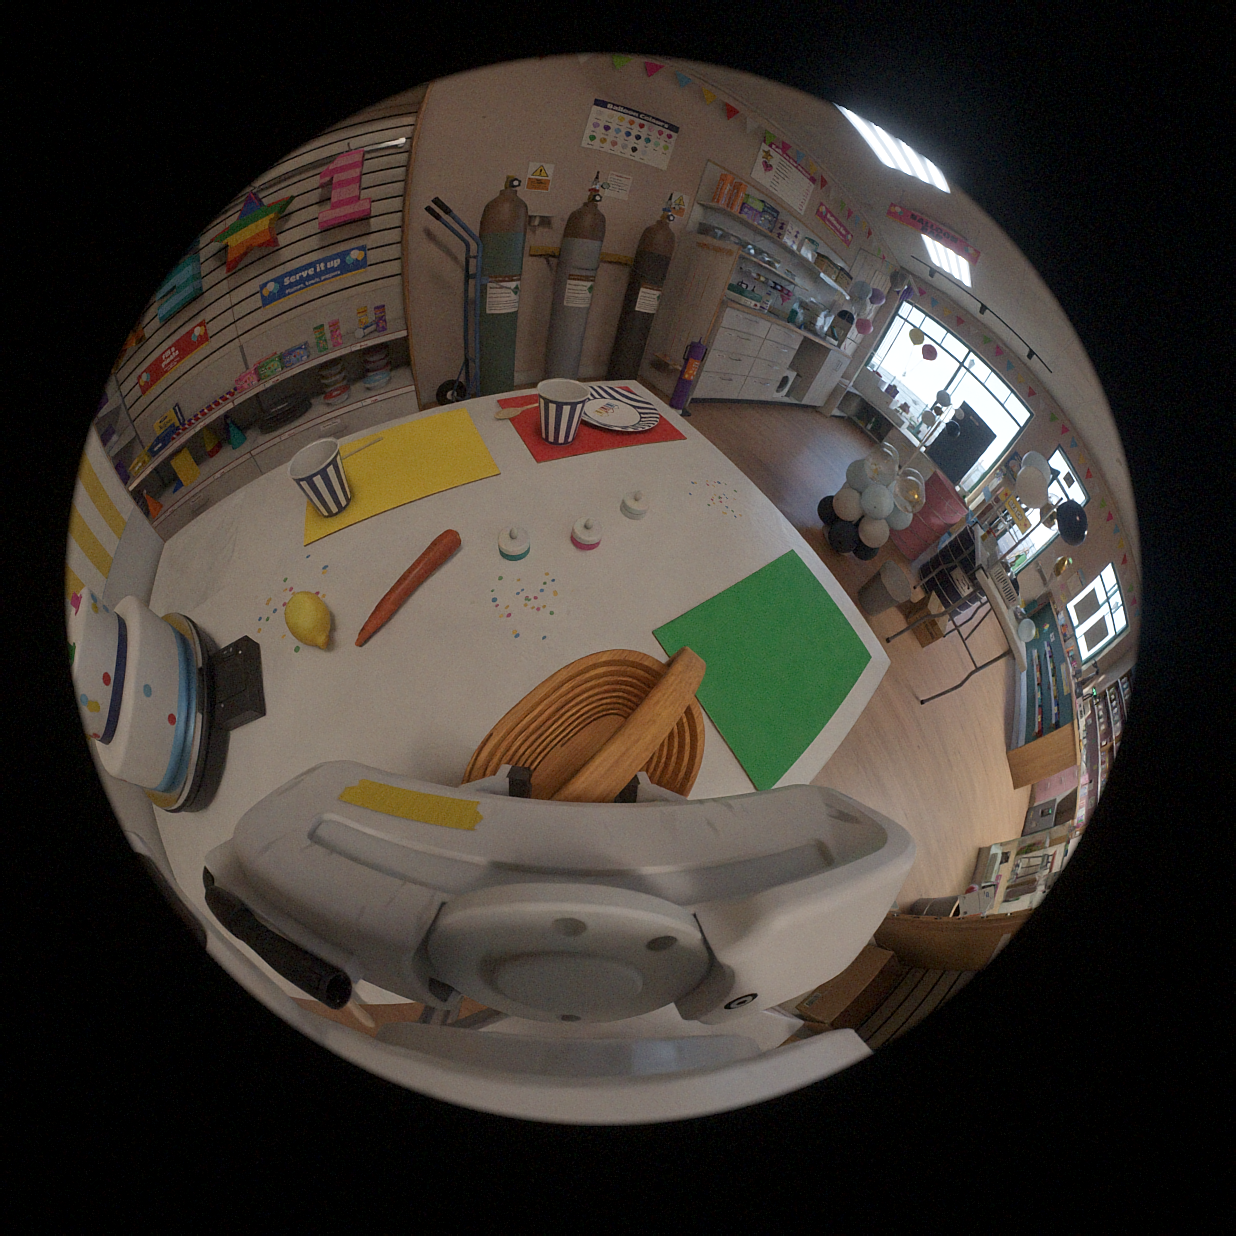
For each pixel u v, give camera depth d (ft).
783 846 0.213
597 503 1.433
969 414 6.363
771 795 0.314
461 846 0.207
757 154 2.041
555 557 1.242
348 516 1.142
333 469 0.969
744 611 1.261
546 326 5.663
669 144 2.012
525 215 2.557
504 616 1.080
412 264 3.092
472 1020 0.385
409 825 0.216
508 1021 0.385
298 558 1.004
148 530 0.589
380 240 2.303
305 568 0.992
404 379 4.283
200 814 0.327
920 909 1.674
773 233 4.440
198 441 2.408
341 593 0.984
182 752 0.325
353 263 2.374
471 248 3.376
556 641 1.071
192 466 2.242
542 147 1.792
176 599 0.675
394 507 1.215
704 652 1.132
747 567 1.411
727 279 4.446
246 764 0.557
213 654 0.613
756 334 5.964
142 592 0.524
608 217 3.697
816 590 1.417
